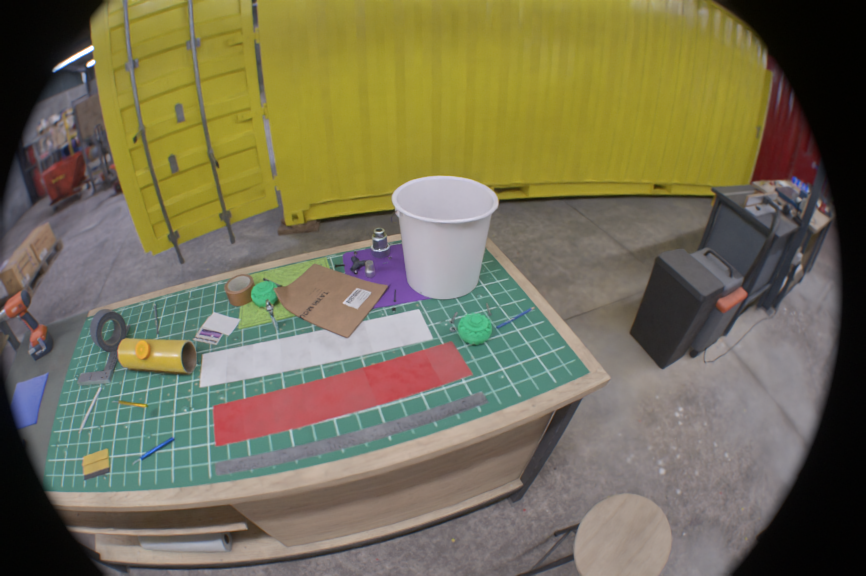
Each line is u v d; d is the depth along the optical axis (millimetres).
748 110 3110
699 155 3437
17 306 694
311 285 1109
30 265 2521
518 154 3134
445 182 1088
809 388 1543
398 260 1212
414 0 2132
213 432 718
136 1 1378
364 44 2294
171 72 1877
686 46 2555
